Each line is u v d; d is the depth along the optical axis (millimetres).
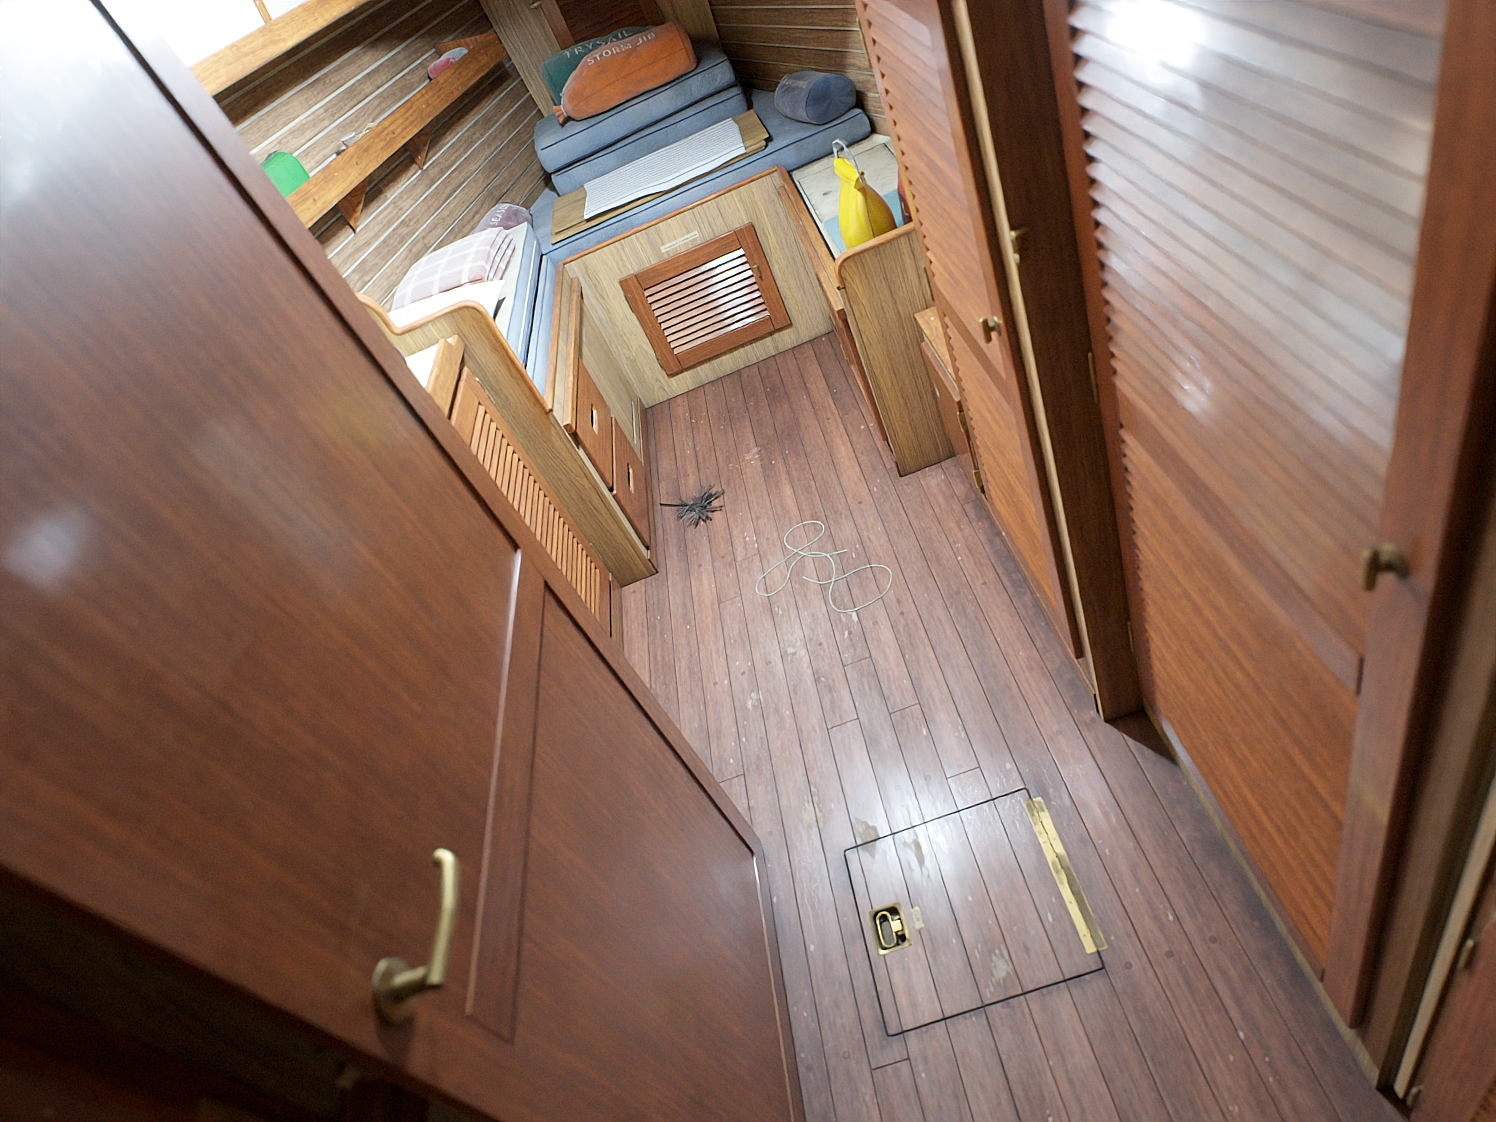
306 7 2074
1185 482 1011
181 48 1792
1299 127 571
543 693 1105
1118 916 1506
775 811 1891
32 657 491
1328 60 534
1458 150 453
